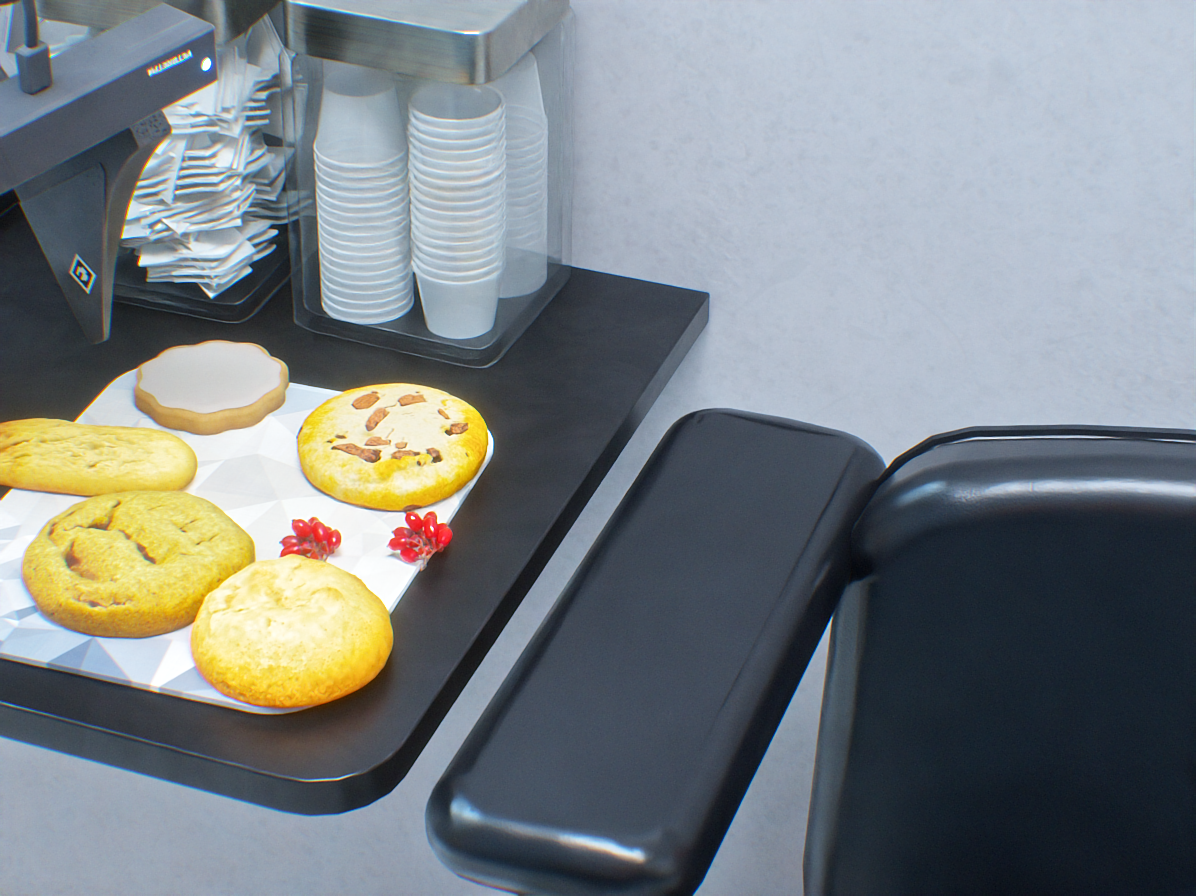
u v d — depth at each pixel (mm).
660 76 1191
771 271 1224
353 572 1026
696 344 1261
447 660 984
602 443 1119
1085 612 1071
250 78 1187
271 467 1092
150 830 1591
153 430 1081
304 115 1243
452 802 935
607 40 1192
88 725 946
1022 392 1209
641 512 1099
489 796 933
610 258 1253
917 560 1077
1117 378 1187
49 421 1085
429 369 1171
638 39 1185
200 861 1589
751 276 1229
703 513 1098
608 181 1231
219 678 953
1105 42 1105
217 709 955
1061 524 1059
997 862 1125
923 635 1090
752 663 1009
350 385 1158
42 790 1609
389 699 962
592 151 1225
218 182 1179
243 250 1207
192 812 1569
